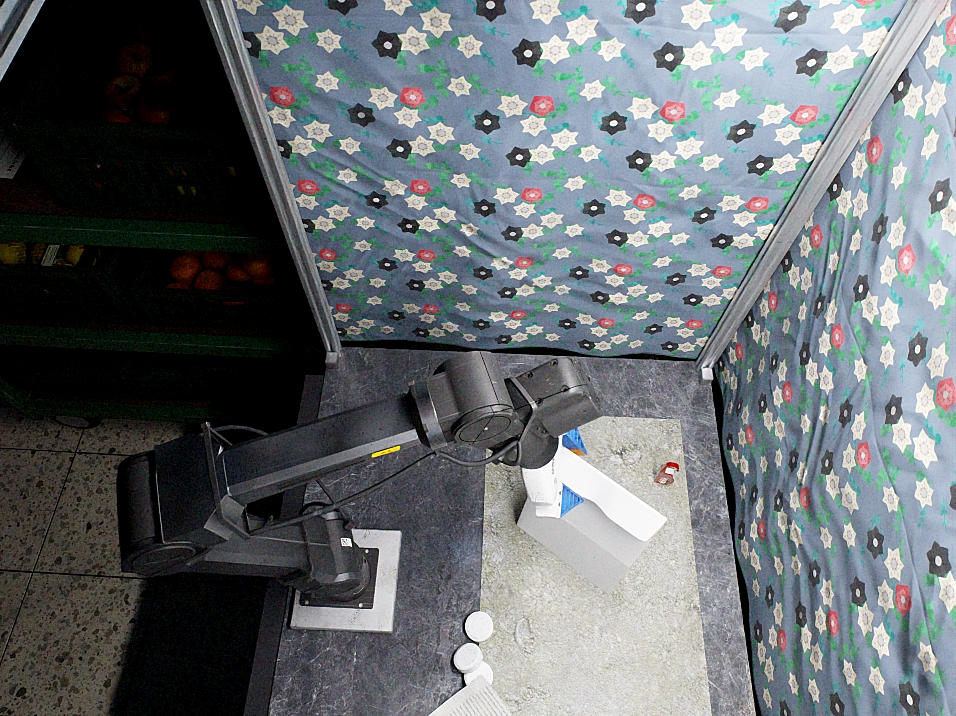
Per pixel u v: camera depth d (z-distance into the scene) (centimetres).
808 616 75.4
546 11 60.2
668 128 70.6
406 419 55.3
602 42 63.1
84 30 104.1
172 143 104.4
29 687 152.6
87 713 150.3
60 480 175.4
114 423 183.1
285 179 77.6
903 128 62.1
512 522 97.6
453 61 65.5
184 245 103.8
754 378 94.1
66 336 131.2
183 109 107.1
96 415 162.8
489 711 86.0
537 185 78.9
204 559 63.2
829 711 70.1
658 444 103.5
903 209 61.2
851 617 66.8
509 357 110.7
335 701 86.7
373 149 75.8
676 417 105.9
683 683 87.8
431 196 82.1
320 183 80.1
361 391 107.5
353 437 54.9
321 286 95.9
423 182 80.1
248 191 99.9
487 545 96.0
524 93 67.9
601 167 76.8
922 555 56.7
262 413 161.0
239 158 94.2
